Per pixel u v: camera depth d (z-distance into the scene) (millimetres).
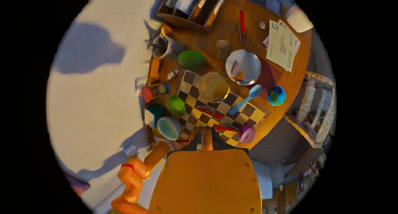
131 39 173
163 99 425
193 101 356
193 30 242
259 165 1017
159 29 233
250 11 123
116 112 264
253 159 1120
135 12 111
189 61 235
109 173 271
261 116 255
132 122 384
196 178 55
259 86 220
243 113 284
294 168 368
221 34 213
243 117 289
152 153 479
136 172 326
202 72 295
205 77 216
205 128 325
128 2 65
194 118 387
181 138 482
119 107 270
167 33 260
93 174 138
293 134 649
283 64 148
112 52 145
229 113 309
